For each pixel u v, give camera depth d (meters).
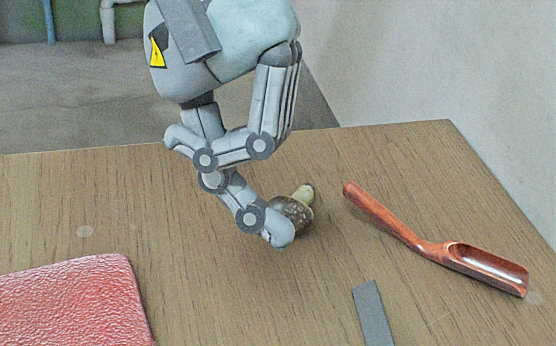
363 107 0.926
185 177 0.575
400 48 0.792
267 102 0.324
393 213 0.555
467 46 0.645
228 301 0.469
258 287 0.481
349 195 0.525
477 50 0.628
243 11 0.315
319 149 0.621
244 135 0.332
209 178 0.354
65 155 0.589
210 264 0.496
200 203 0.550
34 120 2.057
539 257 0.525
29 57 2.361
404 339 0.452
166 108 2.159
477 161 0.622
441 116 0.708
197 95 0.338
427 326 0.463
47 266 0.466
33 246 0.499
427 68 0.730
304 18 1.162
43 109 2.108
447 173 0.604
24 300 0.437
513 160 0.587
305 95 1.198
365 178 0.591
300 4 1.178
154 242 0.510
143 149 0.603
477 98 0.636
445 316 0.471
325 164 0.603
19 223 0.517
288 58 0.321
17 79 2.239
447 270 0.507
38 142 1.969
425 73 0.735
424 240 0.520
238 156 0.333
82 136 2.005
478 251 0.508
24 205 0.534
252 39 0.313
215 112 0.352
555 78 0.522
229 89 2.278
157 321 0.451
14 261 0.486
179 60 0.321
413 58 0.761
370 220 0.547
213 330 0.448
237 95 2.250
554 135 0.530
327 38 1.051
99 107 2.136
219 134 0.353
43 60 2.351
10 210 0.528
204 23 0.301
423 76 0.741
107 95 2.197
